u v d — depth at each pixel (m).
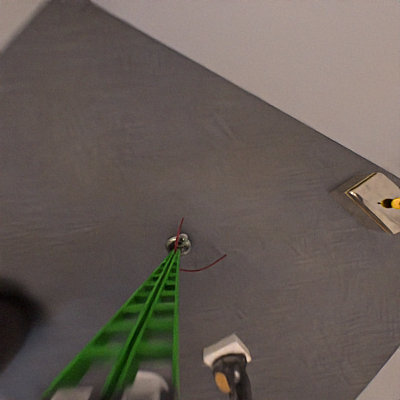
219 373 0.204
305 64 0.162
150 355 0.063
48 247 0.221
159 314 0.086
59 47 0.214
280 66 0.176
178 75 0.225
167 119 0.226
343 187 0.230
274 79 0.194
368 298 0.253
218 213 0.234
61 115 0.217
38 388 0.226
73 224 0.222
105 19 0.217
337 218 0.246
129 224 0.227
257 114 0.233
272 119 0.235
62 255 0.222
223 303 0.238
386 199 0.203
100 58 0.218
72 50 0.215
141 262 0.229
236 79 0.221
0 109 0.212
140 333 0.069
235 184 0.234
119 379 0.052
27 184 0.217
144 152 0.225
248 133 0.233
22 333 0.190
